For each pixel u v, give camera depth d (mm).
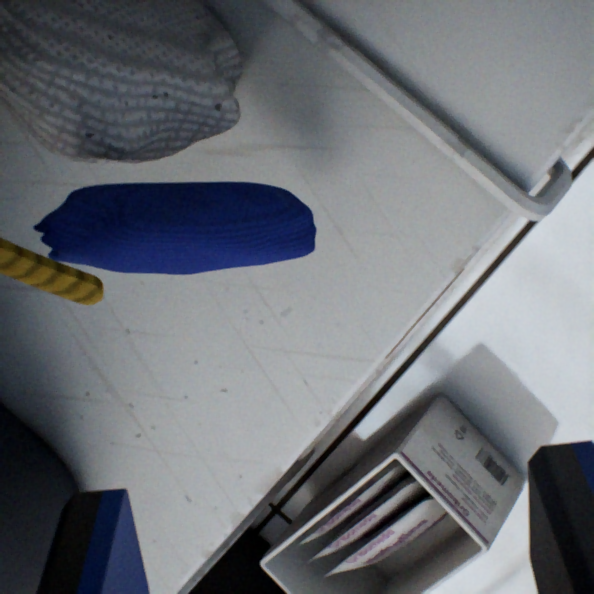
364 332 260
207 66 229
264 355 272
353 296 258
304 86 247
